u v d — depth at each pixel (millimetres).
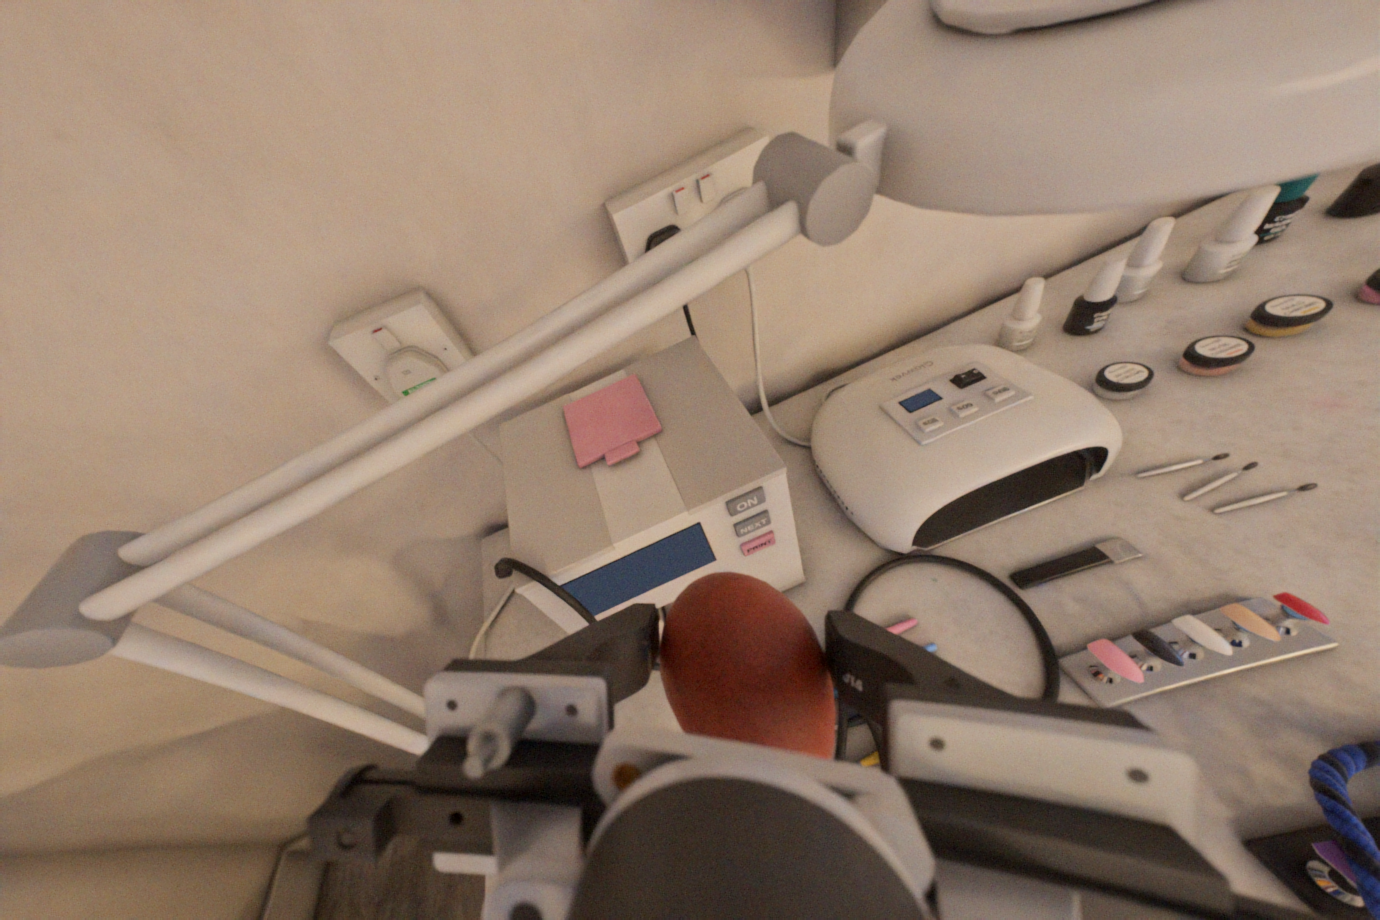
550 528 387
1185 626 364
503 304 485
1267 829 334
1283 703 363
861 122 160
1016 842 90
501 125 396
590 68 389
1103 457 473
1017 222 606
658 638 182
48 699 674
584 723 110
